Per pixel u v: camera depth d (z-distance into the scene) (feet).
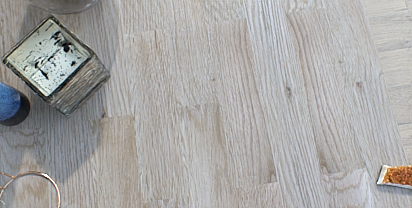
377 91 2.271
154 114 2.212
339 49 2.331
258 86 2.265
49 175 2.118
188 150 2.166
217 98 2.242
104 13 2.359
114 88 2.245
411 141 2.206
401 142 2.200
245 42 2.330
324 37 2.348
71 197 2.092
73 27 2.332
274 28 2.356
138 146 2.166
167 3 2.383
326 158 2.170
